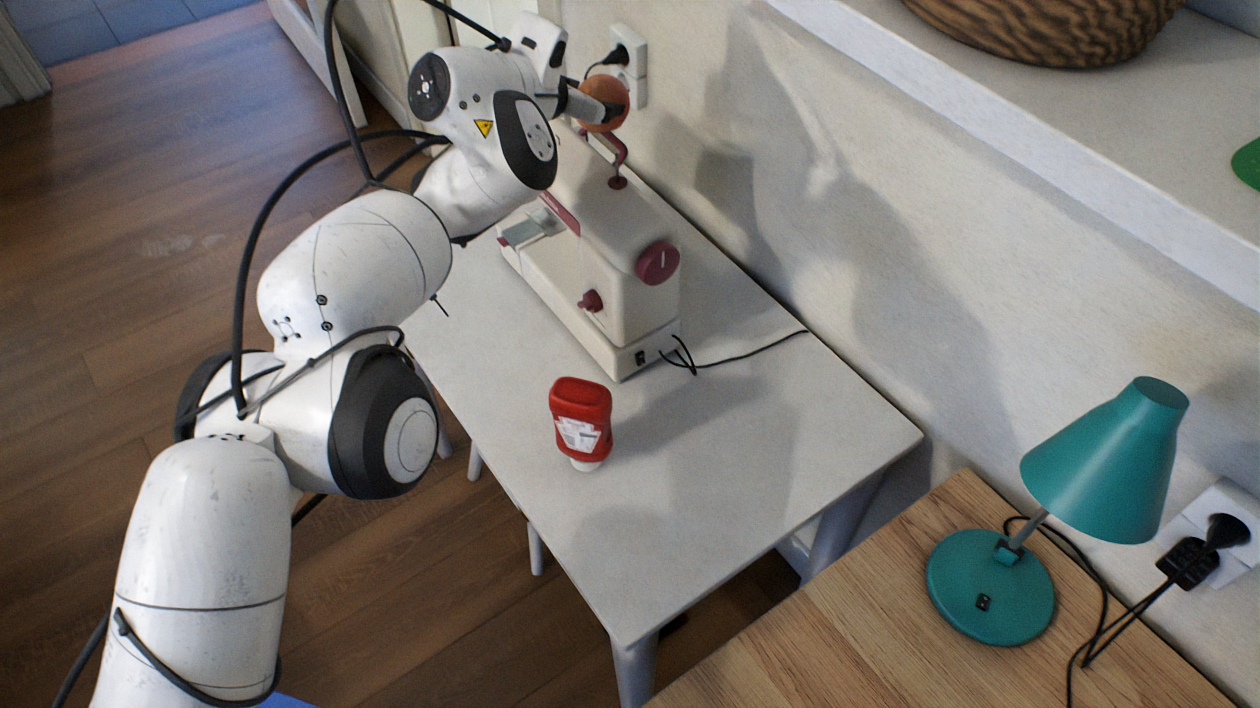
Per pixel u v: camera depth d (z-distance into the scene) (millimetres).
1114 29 590
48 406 2181
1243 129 582
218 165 2774
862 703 977
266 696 592
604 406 1056
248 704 574
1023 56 624
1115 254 840
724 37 1192
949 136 941
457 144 874
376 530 1949
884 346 1225
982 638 1007
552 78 958
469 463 1973
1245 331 769
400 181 2714
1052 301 932
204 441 581
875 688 987
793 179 1215
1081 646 986
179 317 2365
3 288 2442
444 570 1886
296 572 1889
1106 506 702
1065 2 577
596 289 1160
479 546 1920
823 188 1168
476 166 885
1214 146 572
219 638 556
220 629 556
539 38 943
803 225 1248
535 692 1719
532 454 1203
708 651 1766
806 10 729
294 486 649
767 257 1372
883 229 1106
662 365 1299
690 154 1419
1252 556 851
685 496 1157
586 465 1168
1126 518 702
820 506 1145
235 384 623
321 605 1840
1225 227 524
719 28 1191
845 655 1011
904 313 1152
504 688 1725
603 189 1134
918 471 1307
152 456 2083
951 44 653
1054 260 904
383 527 1954
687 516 1139
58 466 2070
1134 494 695
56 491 2027
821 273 1269
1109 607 1044
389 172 750
